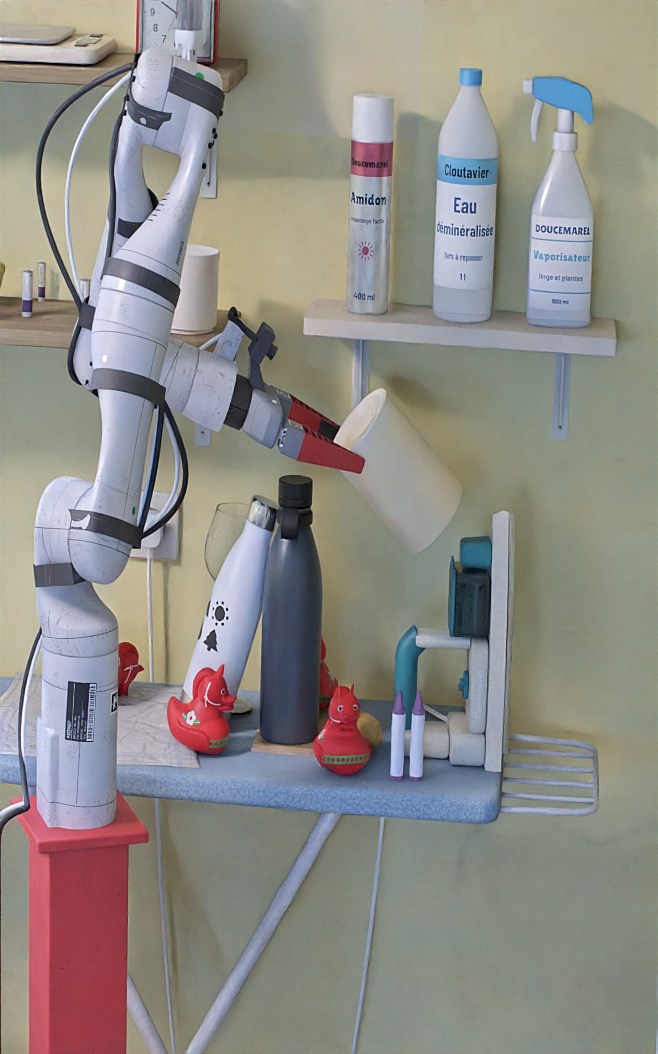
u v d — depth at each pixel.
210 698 3.490
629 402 3.682
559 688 3.765
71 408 3.758
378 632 3.775
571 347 3.545
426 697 3.786
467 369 3.695
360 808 3.426
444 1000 3.867
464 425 3.710
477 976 3.855
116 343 3.136
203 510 3.767
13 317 3.607
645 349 3.667
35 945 3.269
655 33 3.587
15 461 3.780
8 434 3.774
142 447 3.160
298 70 3.642
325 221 3.676
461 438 3.714
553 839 3.807
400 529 3.473
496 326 3.574
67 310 3.663
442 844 3.823
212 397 3.394
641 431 3.688
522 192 3.643
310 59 3.638
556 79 3.533
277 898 3.663
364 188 3.569
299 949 3.873
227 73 3.485
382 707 3.714
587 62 3.603
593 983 3.841
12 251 3.725
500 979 3.853
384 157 3.565
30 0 3.658
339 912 3.857
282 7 3.628
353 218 3.587
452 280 3.570
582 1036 3.857
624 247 3.644
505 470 3.716
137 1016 3.646
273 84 3.649
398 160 3.652
